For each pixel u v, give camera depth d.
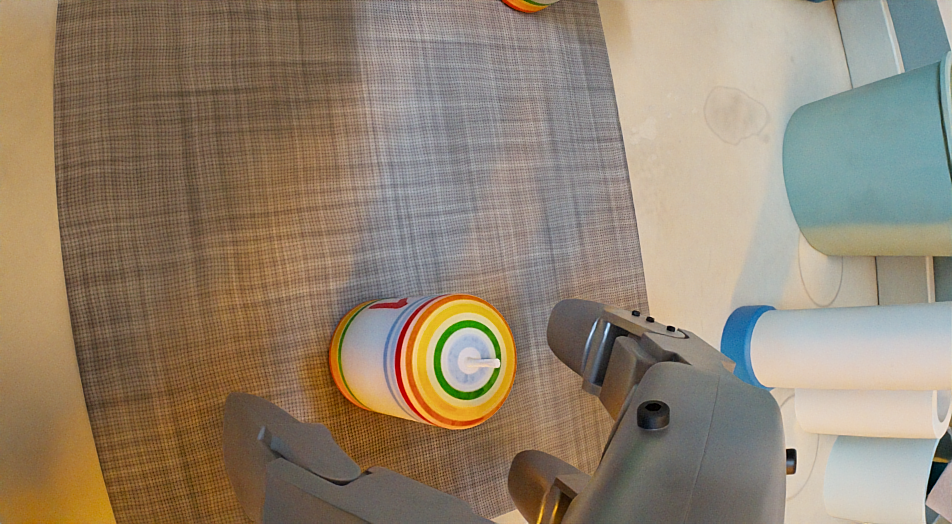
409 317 0.204
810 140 0.395
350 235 0.252
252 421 0.151
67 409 0.193
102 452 0.197
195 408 0.216
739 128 0.391
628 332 0.217
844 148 0.371
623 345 0.191
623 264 0.326
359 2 0.258
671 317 0.345
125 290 0.206
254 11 0.234
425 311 0.202
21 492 0.180
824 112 0.394
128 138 0.208
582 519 0.108
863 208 0.369
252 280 0.231
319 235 0.245
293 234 0.240
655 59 0.353
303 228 0.242
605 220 0.321
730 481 0.109
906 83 0.341
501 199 0.289
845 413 0.378
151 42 0.213
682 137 0.360
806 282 0.423
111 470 0.198
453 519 0.126
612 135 0.328
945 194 0.316
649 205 0.341
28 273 0.189
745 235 0.386
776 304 0.401
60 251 0.196
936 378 0.265
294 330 0.238
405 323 0.203
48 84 0.193
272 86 0.238
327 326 0.245
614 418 0.185
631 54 0.343
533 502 0.230
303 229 0.242
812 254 0.430
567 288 0.306
